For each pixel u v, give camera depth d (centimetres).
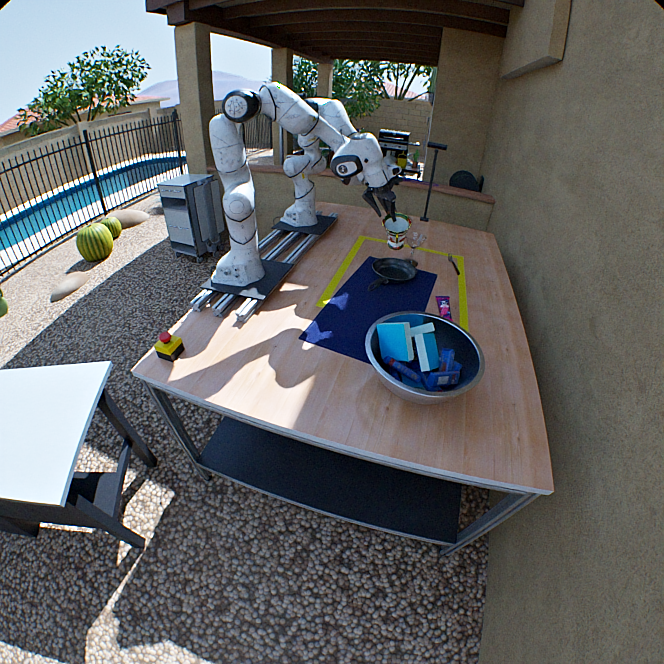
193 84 242.9
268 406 84.3
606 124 81.1
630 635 34.1
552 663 51.2
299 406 84.8
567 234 116.6
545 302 133.2
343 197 295.0
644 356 62.5
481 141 315.4
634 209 69.9
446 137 325.7
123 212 408.5
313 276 136.4
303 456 137.8
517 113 195.4
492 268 153.9
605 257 86.5
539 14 111.3
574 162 109.8
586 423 83.8
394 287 131.9
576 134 106.0
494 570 110.3
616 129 75.1
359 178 113.6
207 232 298.1
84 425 86.3
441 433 79.5
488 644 86.2
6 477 66.7
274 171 291.0
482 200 254.7
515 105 200.2
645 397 59.3
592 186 95.4
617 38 60.2
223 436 142.8
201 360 95.9
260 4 216.2
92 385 99.1
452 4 182.5
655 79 48.3
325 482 128.7
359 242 165.8
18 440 77.3
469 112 297.6
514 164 201.7
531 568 85.4
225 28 241.3
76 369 104.2
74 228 393.3
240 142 89.9
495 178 257.5
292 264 134.6
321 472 132.2
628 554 47.6
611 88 73.1
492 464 72.2
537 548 87.3
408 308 120.8
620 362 72.8
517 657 66.5
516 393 90.2
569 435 92.0
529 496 72.7
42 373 100.8
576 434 87.9
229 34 264.8
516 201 192.8
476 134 311.9
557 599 64.8
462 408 85.8
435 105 304.2
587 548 63.0
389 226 114.1
